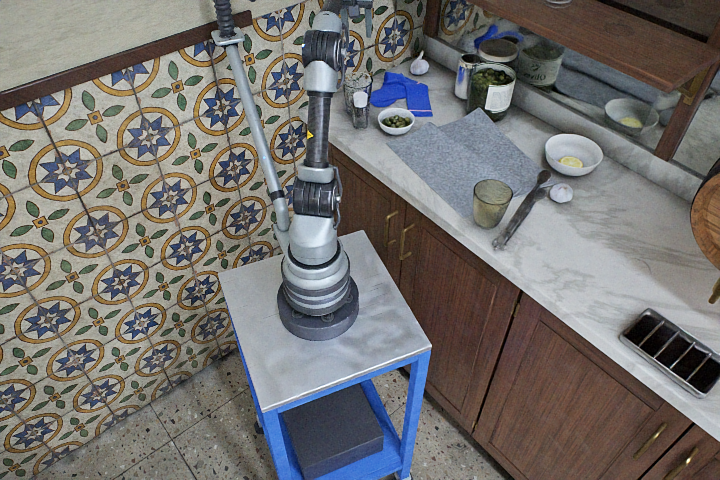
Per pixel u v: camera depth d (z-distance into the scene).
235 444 1.859
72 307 1.501
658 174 1.383
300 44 1.495
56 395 1.647
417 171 1.425
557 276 1.194
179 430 1.891
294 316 1.163
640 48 1.141
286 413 1.593
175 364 1.929
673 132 1.301
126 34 1.182
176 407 1.948
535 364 1.333
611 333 1.095
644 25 1.210
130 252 1.522
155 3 1.185
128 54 1.197
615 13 1.249
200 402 1.961
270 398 1.088
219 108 1.443
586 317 1.121
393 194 1.467
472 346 1.522
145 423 1.908
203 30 1.278
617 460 1.258
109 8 1.131
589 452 1.330
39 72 1.114
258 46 1.413
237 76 1.191
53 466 1.807
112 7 1.134
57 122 1.194
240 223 1.739
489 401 1.587
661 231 1.287
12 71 1.082
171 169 1.454
